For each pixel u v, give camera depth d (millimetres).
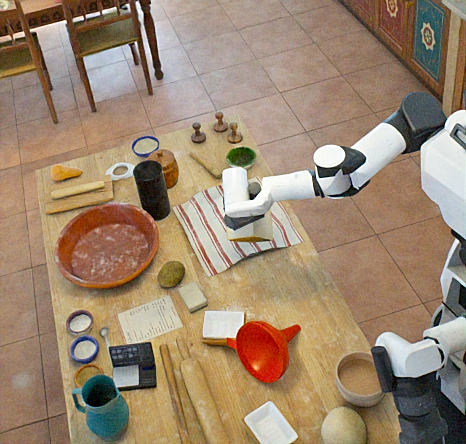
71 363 2029
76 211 2531
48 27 5420
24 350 3084
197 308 2090
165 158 2497
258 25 4911
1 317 3252
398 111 1848
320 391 1831
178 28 5067
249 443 1755
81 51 4189
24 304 3289
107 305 2172
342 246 3238
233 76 4470
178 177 2582
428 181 1752
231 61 4610
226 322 2022
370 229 3289
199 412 1791
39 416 2819
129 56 4878
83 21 4476
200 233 2315
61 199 2553
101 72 4778
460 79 3302
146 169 2408
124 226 2409
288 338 1914
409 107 1811
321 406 1799
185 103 4329
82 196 2546
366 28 4640
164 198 2381
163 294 2169
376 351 1573
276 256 2211
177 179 2544
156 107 4348
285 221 2290
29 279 3408
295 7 5018
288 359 1823
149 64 4753
